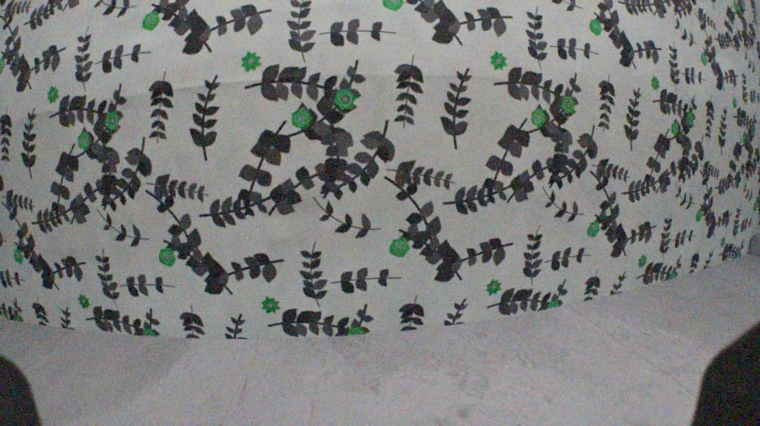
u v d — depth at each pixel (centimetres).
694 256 38.2
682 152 34.6
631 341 26.9
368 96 29.2
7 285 27.4
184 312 30.8
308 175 29.8
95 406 19.4
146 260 29.4
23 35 22.8
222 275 30.6
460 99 30.1
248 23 26.7
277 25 27.1
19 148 25.2
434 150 30.7
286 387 25.2
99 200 27.7
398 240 31.9
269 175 29.4
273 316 31.9
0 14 21.4
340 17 27.6
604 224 34.6
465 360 28.2
